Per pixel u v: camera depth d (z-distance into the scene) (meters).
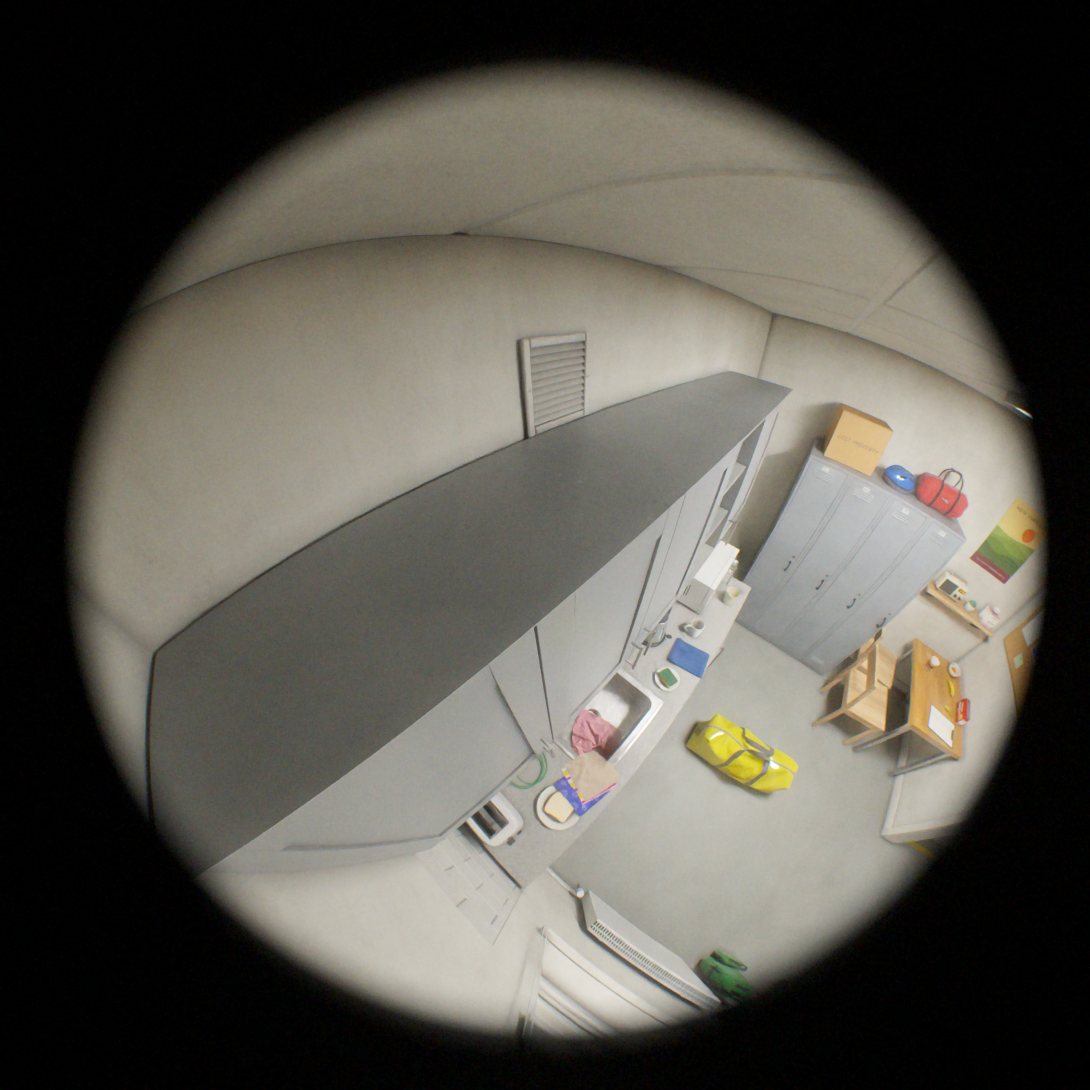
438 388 0.434
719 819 1.522
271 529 0.339
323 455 0.355
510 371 0.511
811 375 1.580
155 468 0.185
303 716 0.210
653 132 0.086
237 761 0.165
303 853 0.210
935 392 0.979
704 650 1.596
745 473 1.116
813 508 1.697
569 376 0.609
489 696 0.372
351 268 0.250
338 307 0.269
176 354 0.155
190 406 0.195
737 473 1.051
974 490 0.981
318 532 0.399
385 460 0.431
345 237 0.208
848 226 0.125
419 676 0.248
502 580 0.330
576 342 0.579
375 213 0.173
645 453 0.552
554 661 0.461
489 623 0.289
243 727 0.190
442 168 0.124
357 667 0.251
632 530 0.386
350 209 0.148
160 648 0.239
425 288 0.330
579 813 1.031
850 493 1.457
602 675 0.876
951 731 0.971
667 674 1.468
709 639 1.645
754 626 2.559
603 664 0.797
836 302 0.489
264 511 0.322
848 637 1.841
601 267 0.507
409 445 0.449
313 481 0.360
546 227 0.312
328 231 0.176
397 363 0.367
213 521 0.269
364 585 0.327
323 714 0.214
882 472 1.443
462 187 0.162
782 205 0.139
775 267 0.367
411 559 0.358
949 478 1.111
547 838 0.973
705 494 0.717
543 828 1.004
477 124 0.079
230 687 0.217
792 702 2.063
